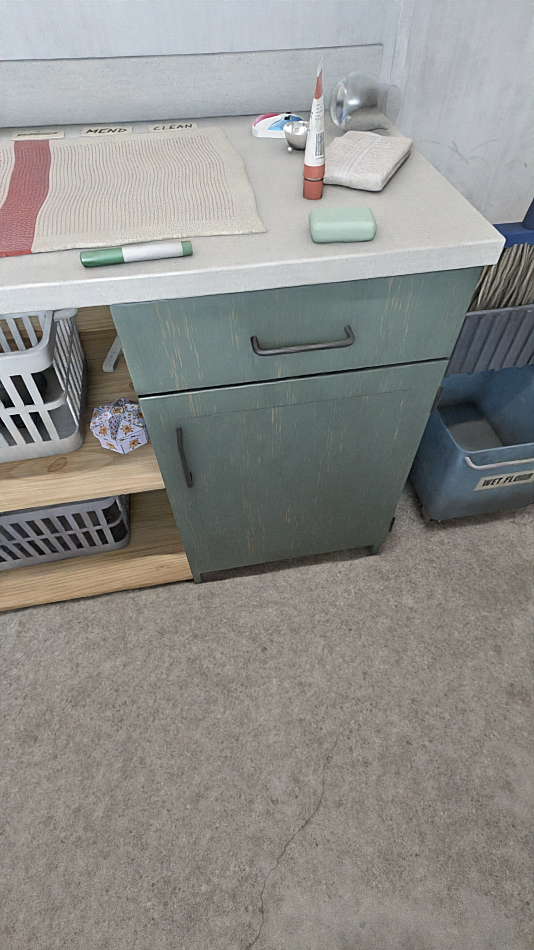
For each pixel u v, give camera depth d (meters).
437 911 0.894
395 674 1.149
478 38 0.935
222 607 1.254
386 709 1.101
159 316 0.633
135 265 0.591
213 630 1.216
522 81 1.003
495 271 1.056
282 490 0.990
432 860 0.938
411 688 1.129
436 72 0.963
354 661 1.167
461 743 1.059
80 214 0.669
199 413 0.781
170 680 1.142
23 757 1.048
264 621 1.230
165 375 0.710
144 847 0.951
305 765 1.034
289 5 0.850
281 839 0.957
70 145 0.829
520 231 0.991
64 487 0.931
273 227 0.653
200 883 0.918
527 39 0.951
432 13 0.894
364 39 0.903
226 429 0.819
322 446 0.902
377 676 1.146
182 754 1.048
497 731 1.074
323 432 0.871
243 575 1.311
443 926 0.882
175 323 0.645
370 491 1.053
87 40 0.838
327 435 0.880
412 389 0.828
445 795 1.001
